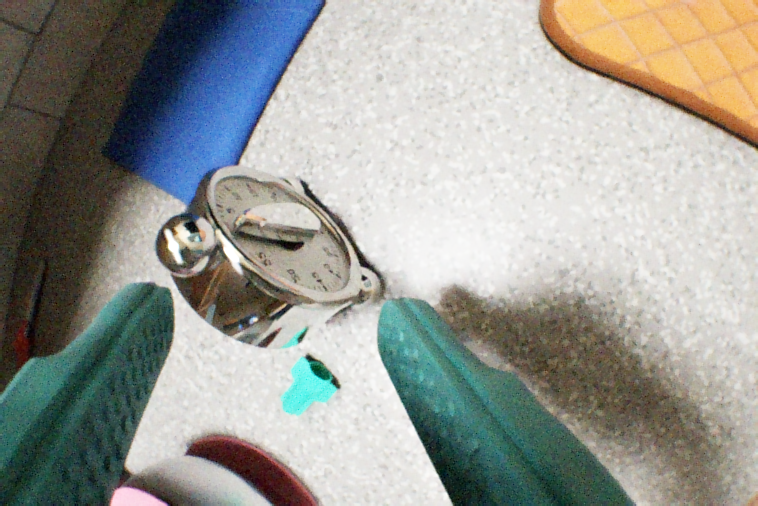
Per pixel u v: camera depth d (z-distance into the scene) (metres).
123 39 0.241
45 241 0.279
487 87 0.152
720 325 0.121
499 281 0.154
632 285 0.135
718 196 0.120
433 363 0.061
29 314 0.285
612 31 0.122
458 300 0.160
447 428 0.054
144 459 0.234
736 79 0.103
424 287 0.164
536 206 0.148
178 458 0.169
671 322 0.129
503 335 0.154
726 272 0.120
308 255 0.141
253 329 0.118
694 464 0.123
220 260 0.104
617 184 0.136
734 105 0.106
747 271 0.116
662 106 0.126
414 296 0.166
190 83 0.202
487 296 0.156
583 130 0.140
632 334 0.135
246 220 0.109
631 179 0.134
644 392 0.133
